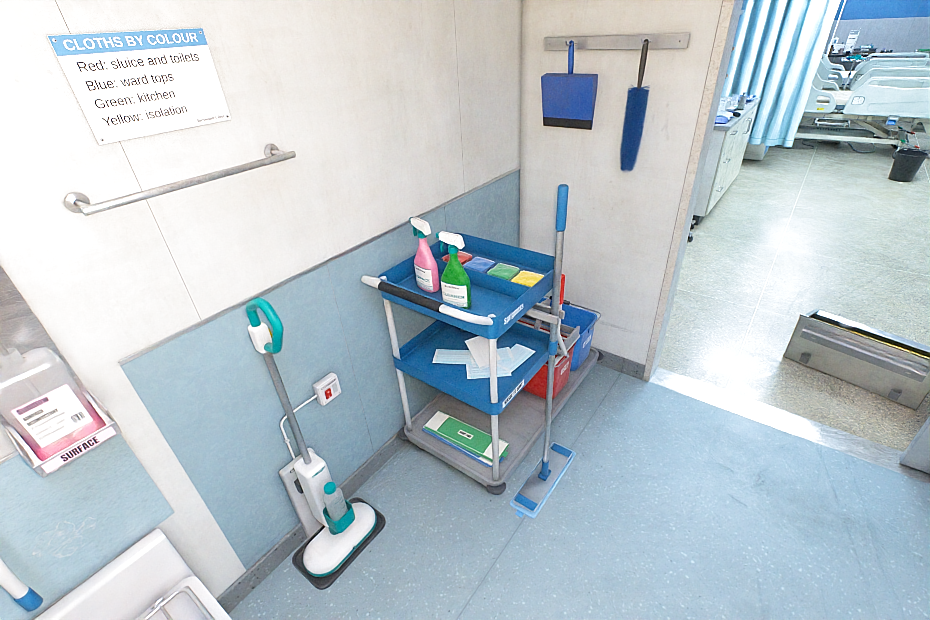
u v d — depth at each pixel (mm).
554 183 2299
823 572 1638
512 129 2211
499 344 1946
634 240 2186
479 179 2110
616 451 2133
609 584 1640
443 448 1977
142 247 1079
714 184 4012
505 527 1844
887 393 2314
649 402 2388
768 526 1792
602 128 2028
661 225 2074
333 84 1360
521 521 1862
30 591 862
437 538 1819
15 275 913
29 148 876
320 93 1335
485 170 2128
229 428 1415
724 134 3785
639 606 1575
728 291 3268
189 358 1248
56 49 863
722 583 1624
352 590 1668
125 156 1001
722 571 1658
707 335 2846
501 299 1609
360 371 1830
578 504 1913
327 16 1283
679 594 1601
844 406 2296
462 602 1615
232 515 1522
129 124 987
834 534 1752
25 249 913
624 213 2153
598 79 1942
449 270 1505
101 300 1044
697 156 1848
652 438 2187
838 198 4669
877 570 1634
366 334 1794
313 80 1305
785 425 2213
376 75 1476
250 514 1584
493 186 2219
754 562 1679
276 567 1753
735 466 2031
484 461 1896
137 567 1249
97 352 1068
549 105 2048
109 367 1097
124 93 965
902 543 1710
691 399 2391
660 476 2008
